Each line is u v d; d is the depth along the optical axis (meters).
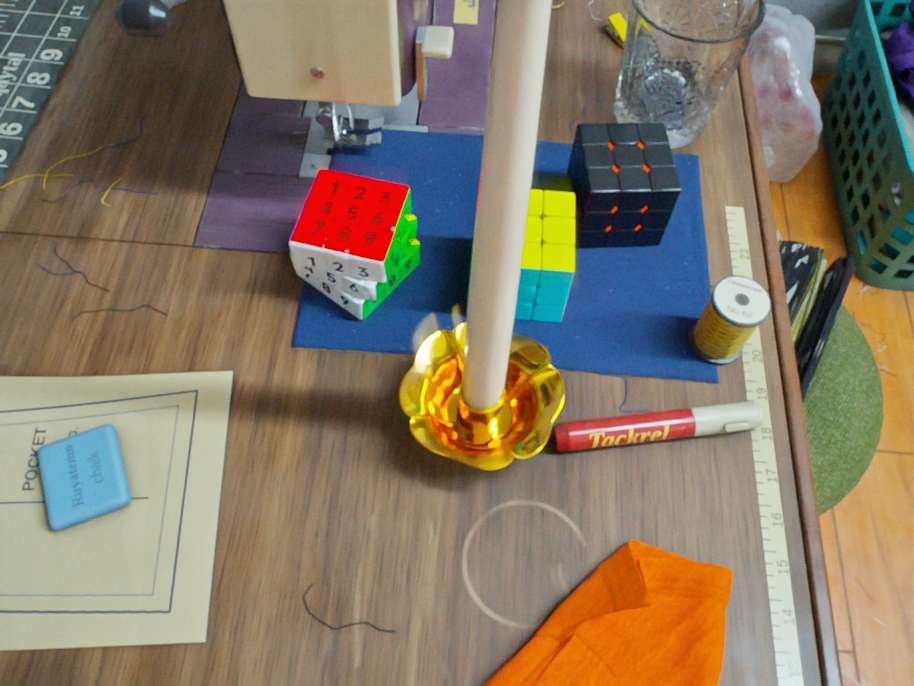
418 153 0.560
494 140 0.260
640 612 0.408
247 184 0.544
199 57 0.604
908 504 1.238
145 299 0.496
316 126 0.572
